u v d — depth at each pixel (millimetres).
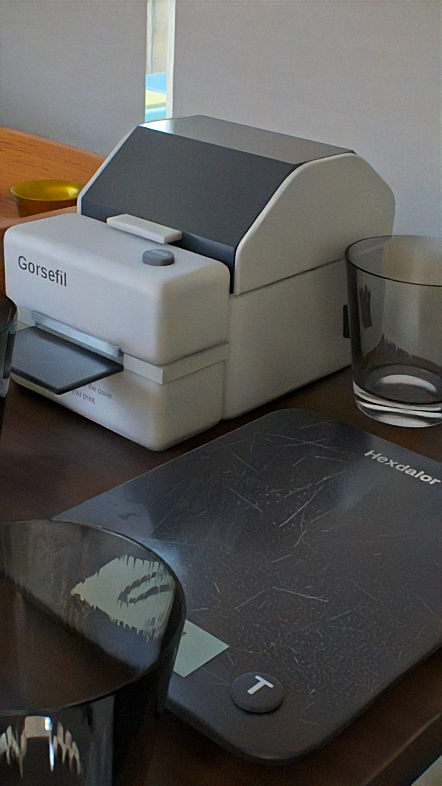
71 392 577
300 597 420
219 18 914
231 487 493
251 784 358
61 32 1051
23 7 1078
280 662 384
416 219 842
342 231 603
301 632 400
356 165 592
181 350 531
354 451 530
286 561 442
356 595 423
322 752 373
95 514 467
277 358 596
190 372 542
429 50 791
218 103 943
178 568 433
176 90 972
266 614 409
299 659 386
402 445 581
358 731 383
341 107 858
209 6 918
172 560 438
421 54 797
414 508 484
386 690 378
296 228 570
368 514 478
